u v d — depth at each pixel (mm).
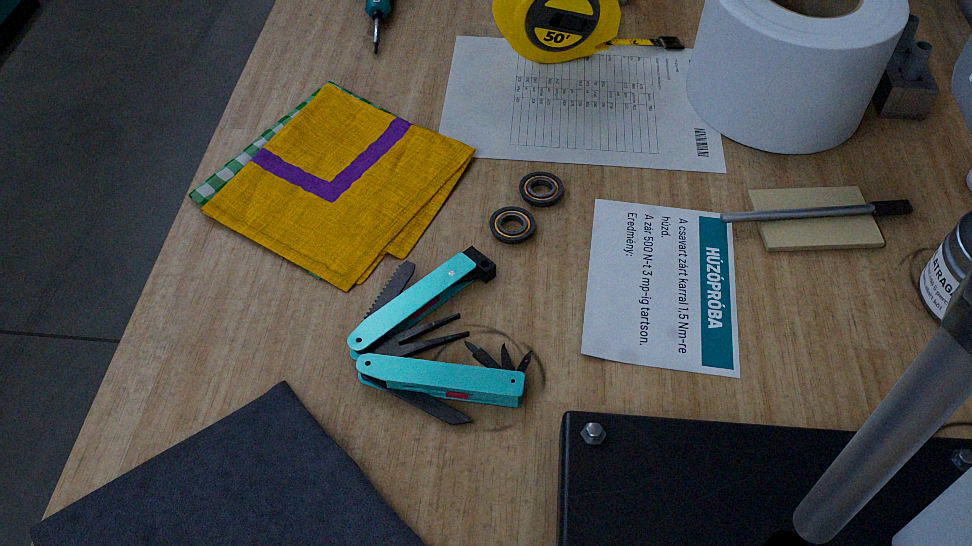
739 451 444
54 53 2231
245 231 583
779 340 528
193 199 609
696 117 672
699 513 421
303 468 464
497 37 746
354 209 592
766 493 428
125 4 2388
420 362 499
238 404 497
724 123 649
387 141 640
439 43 740
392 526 438
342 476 458
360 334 512
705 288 555
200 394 501
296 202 597
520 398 497
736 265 569
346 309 544
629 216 599
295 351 522
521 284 558
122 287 1694
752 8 591
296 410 485
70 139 1997
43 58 2217
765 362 517
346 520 444
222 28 2304
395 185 608
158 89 2124
